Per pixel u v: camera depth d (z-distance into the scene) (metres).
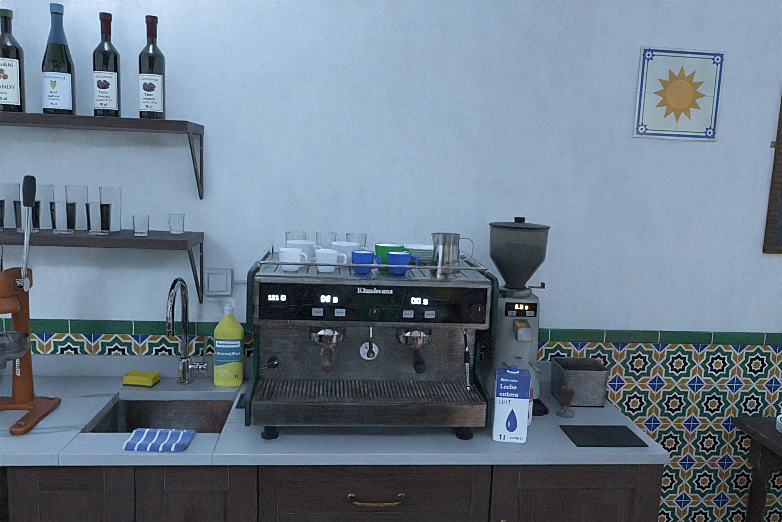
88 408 1.863
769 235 2.312
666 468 2.413
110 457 1.585
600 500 1.753
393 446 1.698
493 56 2.148
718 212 2.300
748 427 2.275
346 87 2.117
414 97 2.143
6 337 1.721
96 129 2.015
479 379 1.837
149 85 1.909
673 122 2.230
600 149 2.227
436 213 2.205
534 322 2.030
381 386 1.810
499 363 2.039
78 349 2.145
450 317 1.693
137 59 2.044
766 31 2.224
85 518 1.622
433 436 1.772
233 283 2.173
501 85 2.164
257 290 1.636
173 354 2.177
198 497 1.648
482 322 1.703
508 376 1.731
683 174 2.268
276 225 2.159
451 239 1.767
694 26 2.198
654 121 2.223
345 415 1.679
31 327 2.112
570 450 1.721
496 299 1.693
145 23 2.032
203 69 2.067
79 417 1.796
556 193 2.235
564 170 2.226
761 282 2.354
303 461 1.633
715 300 2.347
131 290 2.144
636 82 2.206
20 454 1.563
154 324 2.149
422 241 2.214
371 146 2.152
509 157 2.201
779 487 2.470
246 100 2.093
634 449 1.745
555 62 2.171
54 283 2.117
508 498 1.723
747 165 2.286
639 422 2.376
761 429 2.250
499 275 2.257
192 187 2.116
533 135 2.198
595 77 2.191
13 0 1.986
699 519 2.456
